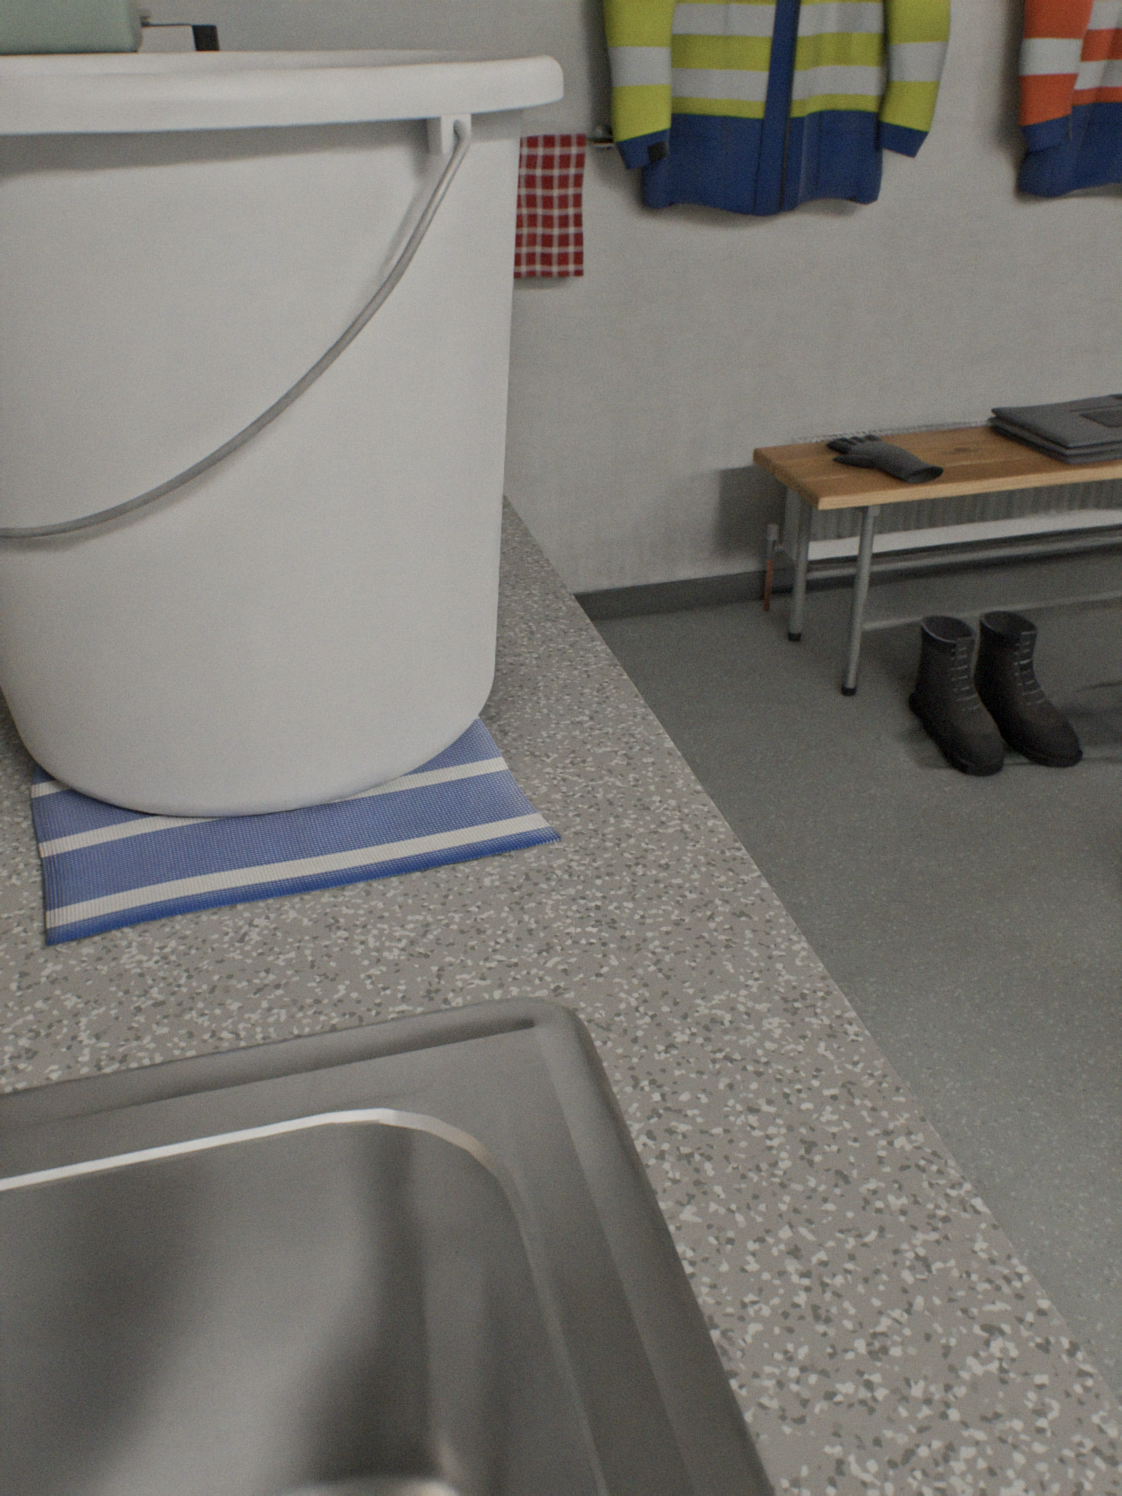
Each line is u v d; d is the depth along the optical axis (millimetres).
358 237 402
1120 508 2956
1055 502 2899
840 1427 294
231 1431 424
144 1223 375
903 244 2595
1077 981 1767
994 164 2560
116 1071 397
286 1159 378
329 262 400
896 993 1750
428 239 423
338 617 471
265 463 426
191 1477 429
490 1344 394
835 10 2228
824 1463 287
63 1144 368
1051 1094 1583
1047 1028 1686
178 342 396
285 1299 404
